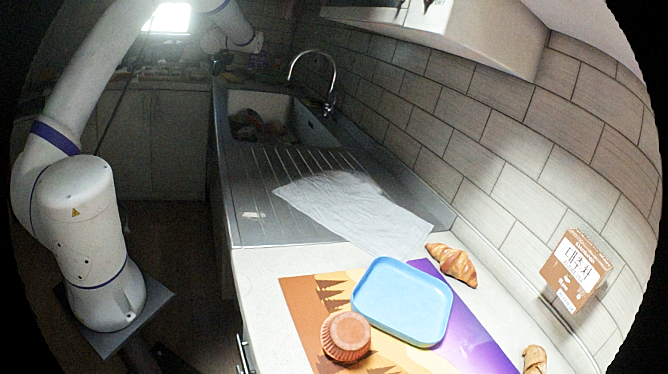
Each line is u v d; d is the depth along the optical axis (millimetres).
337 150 1113
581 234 424
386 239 689
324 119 1431
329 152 1075
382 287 545
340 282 536
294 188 792
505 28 448
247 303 444
